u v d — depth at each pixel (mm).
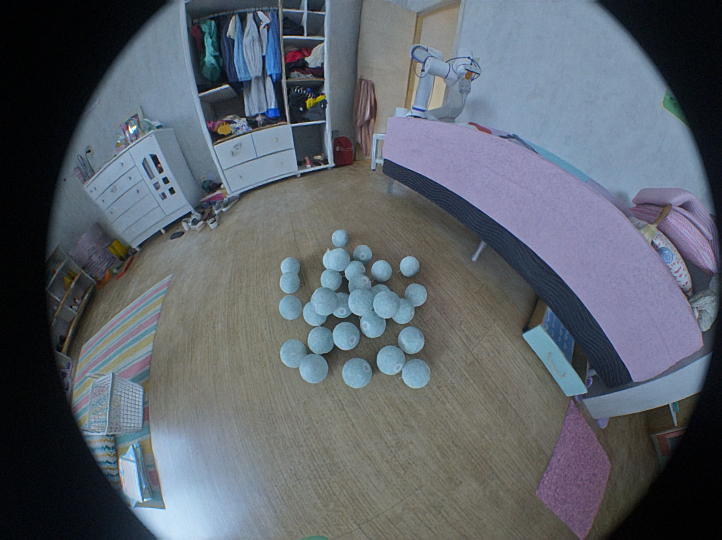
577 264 282
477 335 482
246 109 699
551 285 389
